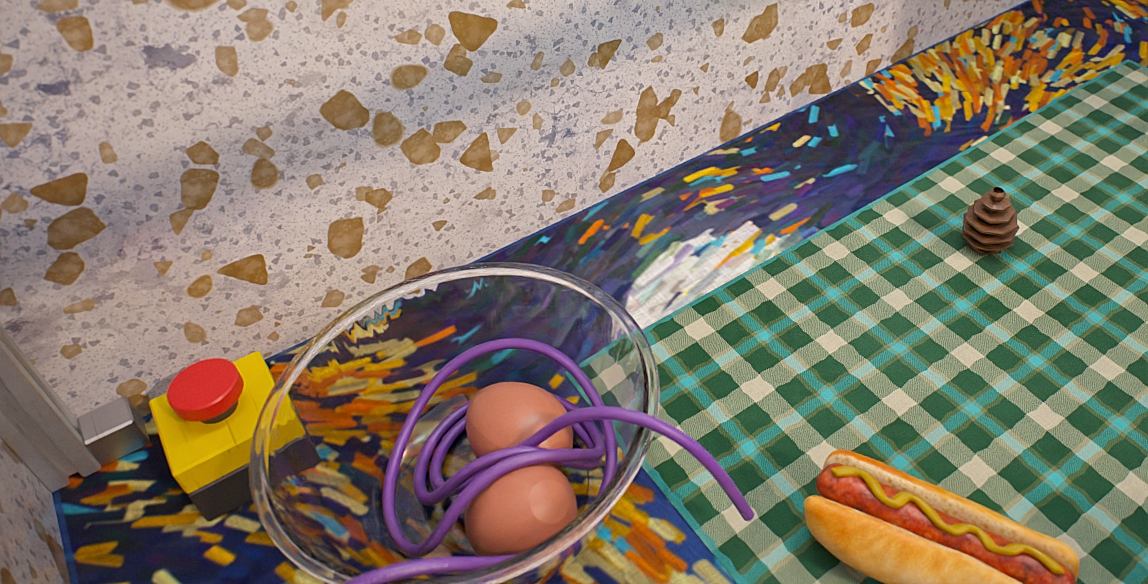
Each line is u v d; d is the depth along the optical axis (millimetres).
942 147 828
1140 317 665
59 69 479
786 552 533
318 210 618
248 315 628
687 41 744
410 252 685
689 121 796
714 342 657
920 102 883
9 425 534
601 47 693
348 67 577
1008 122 855
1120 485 561
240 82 540
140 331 585
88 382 582
